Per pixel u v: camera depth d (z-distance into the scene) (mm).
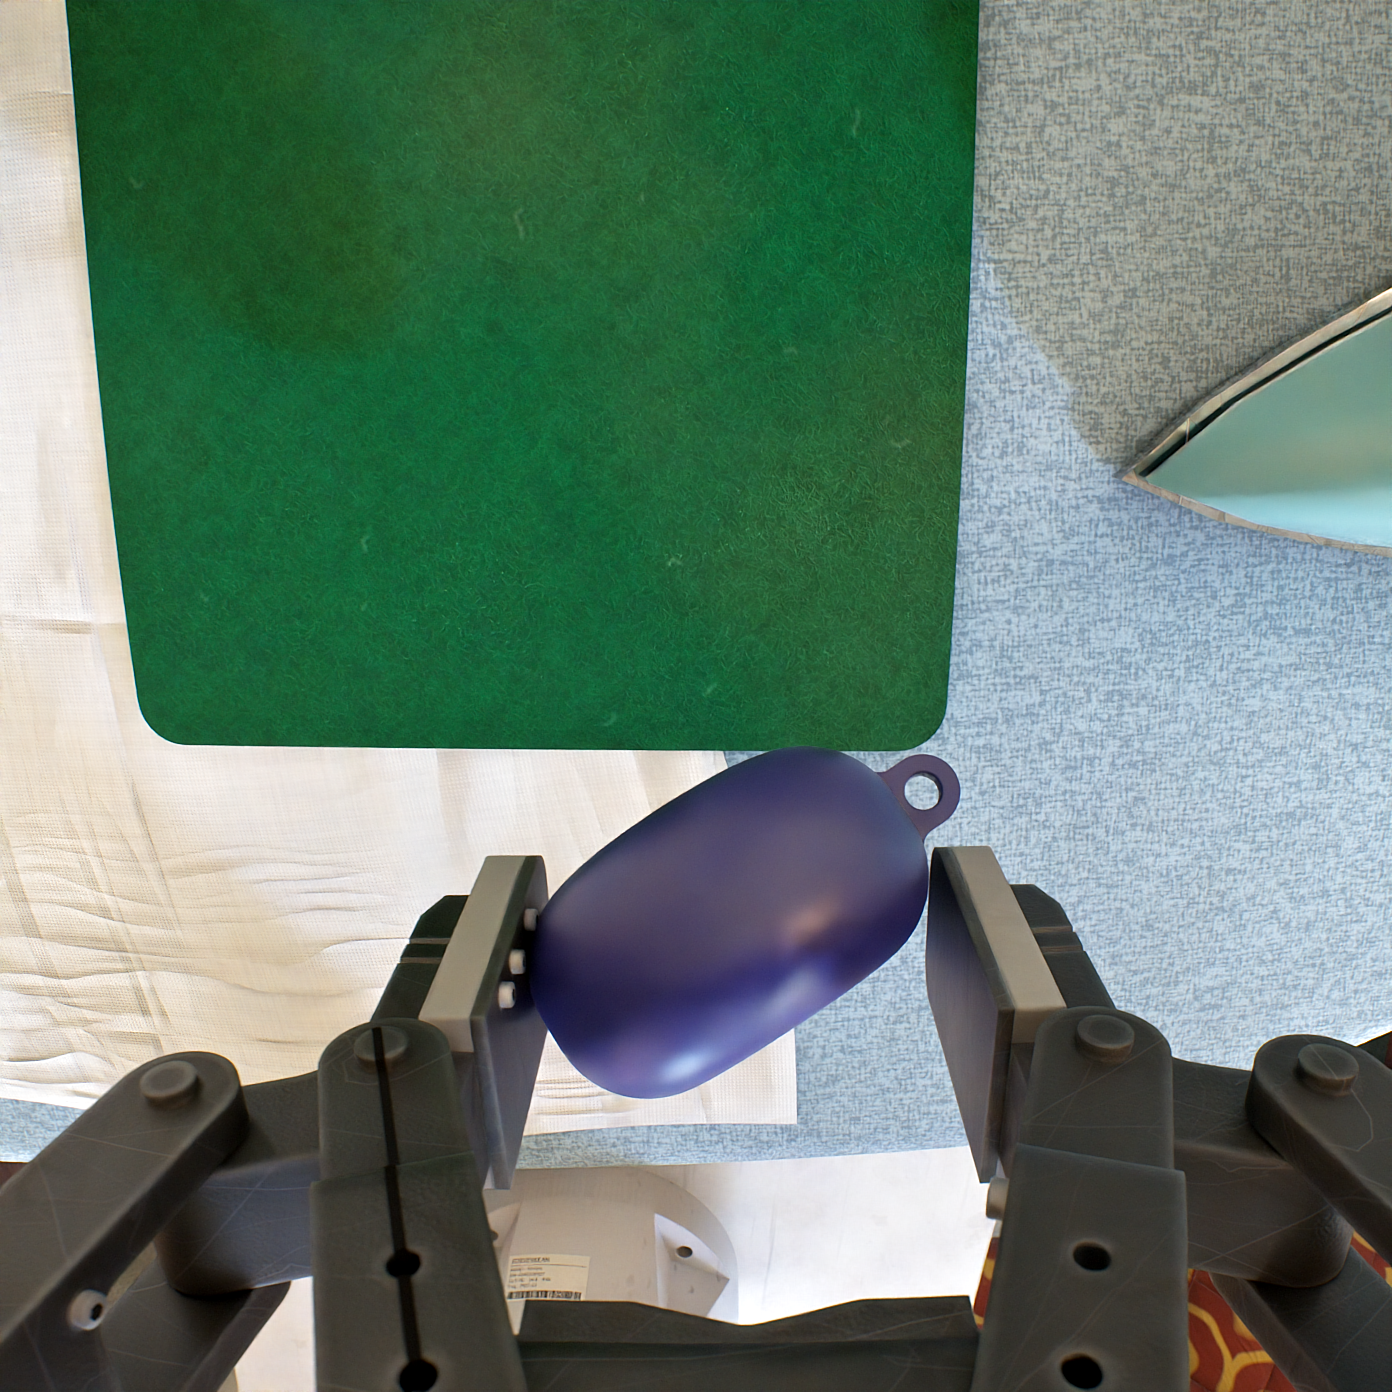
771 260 191
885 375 196
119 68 181
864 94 182
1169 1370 57
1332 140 186
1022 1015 101
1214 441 185
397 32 179
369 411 199
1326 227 190
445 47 180
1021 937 113
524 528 205
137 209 188
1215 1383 766
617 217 189
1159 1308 61
